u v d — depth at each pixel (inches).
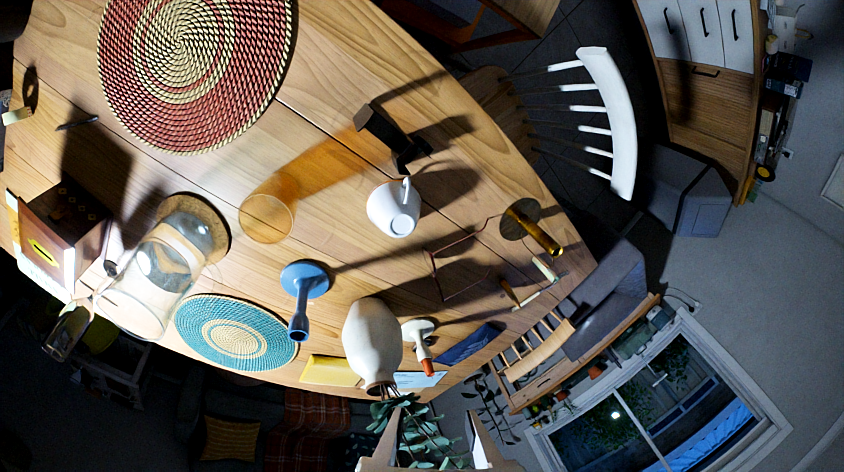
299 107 11.49
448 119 14.21
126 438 30.48
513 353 91.03
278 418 56.10
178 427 36.23
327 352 22.74
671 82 39.76
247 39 8.59
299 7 8.75
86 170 7.60
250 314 17.31
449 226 18.48
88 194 8.16
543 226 21.51
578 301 40.81
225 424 46.78
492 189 17.80
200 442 43.07
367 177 14.76
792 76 14.20
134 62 6.50
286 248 15.59
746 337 35.12
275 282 16.72
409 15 27.41
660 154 48.42
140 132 8.45
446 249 19.60
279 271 16.34
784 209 34.59
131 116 7.76
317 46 10.11
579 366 60.34
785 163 28.77
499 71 24.08
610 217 73.54
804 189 25.37
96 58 5.19
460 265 21.01
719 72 26.20
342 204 15.20
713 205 34.86
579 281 29.41
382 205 14.26
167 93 8.21
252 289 16.43
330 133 12.75
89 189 8.18
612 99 15.48
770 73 17.77
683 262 58.81
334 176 14.12
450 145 15.14
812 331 19.27
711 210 35.84
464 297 23.57
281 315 18.56
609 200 68.67
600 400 61.97
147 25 5.88
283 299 17.75
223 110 9.95
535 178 18.37
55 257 5.65
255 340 18.99
